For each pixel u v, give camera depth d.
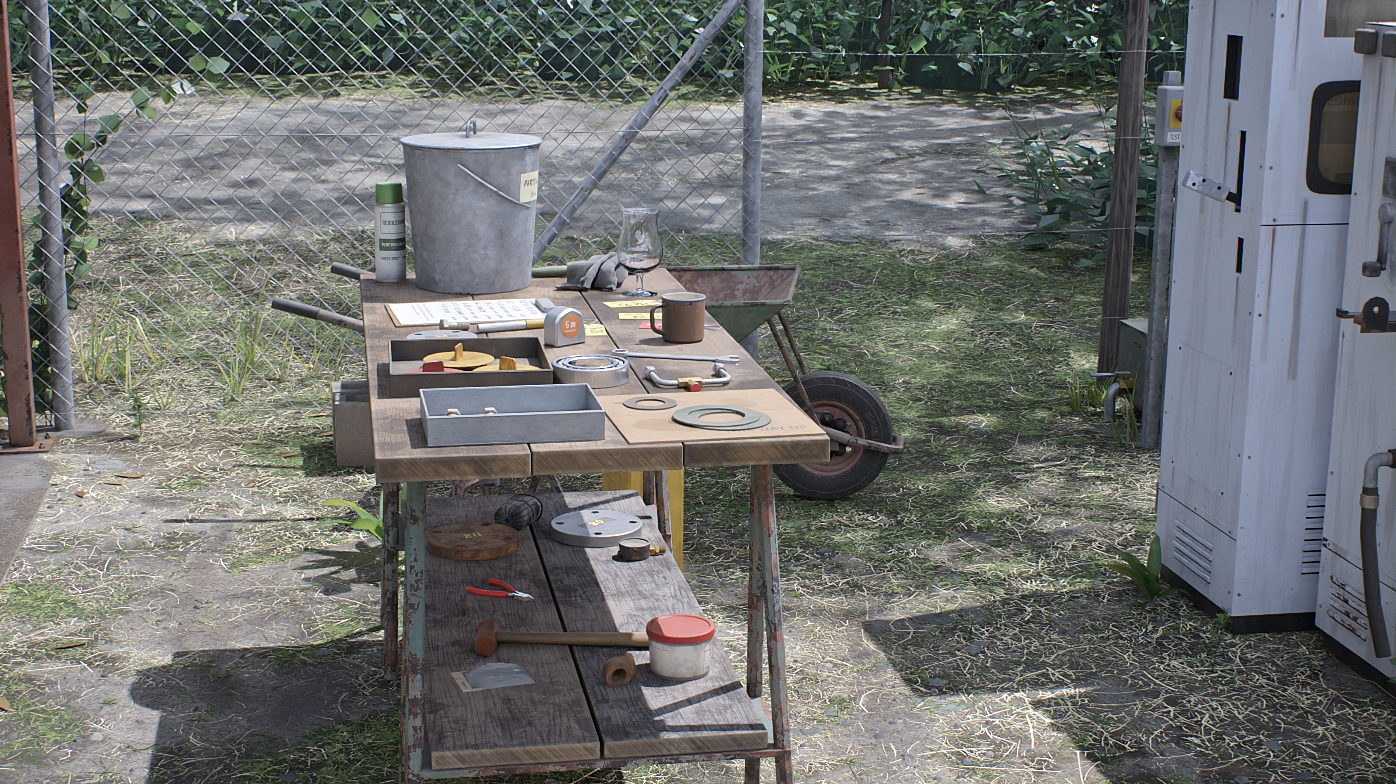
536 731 3.124
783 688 3.140
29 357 5.922
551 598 3.742
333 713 3.994
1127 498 5.559
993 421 6.417
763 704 3.321
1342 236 4.297
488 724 3.149
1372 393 4.131
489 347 3.475
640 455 2.915
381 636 4.428
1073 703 4.081
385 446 2.899
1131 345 6.444
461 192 4.031
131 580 4.790
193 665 4.240
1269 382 4.345
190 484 5.604
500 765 3.070
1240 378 4.376
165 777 3.688
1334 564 4.314
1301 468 4.406
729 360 3.465
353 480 5.669
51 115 5.964
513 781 3.684
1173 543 4.746
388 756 3.790
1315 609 4.493
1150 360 6.032
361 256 8.275
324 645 4.370
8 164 5.757
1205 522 4.579
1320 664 4.311
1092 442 6.165
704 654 3.341
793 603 4.670
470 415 2.900
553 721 3.164
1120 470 5.848
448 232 4.061
